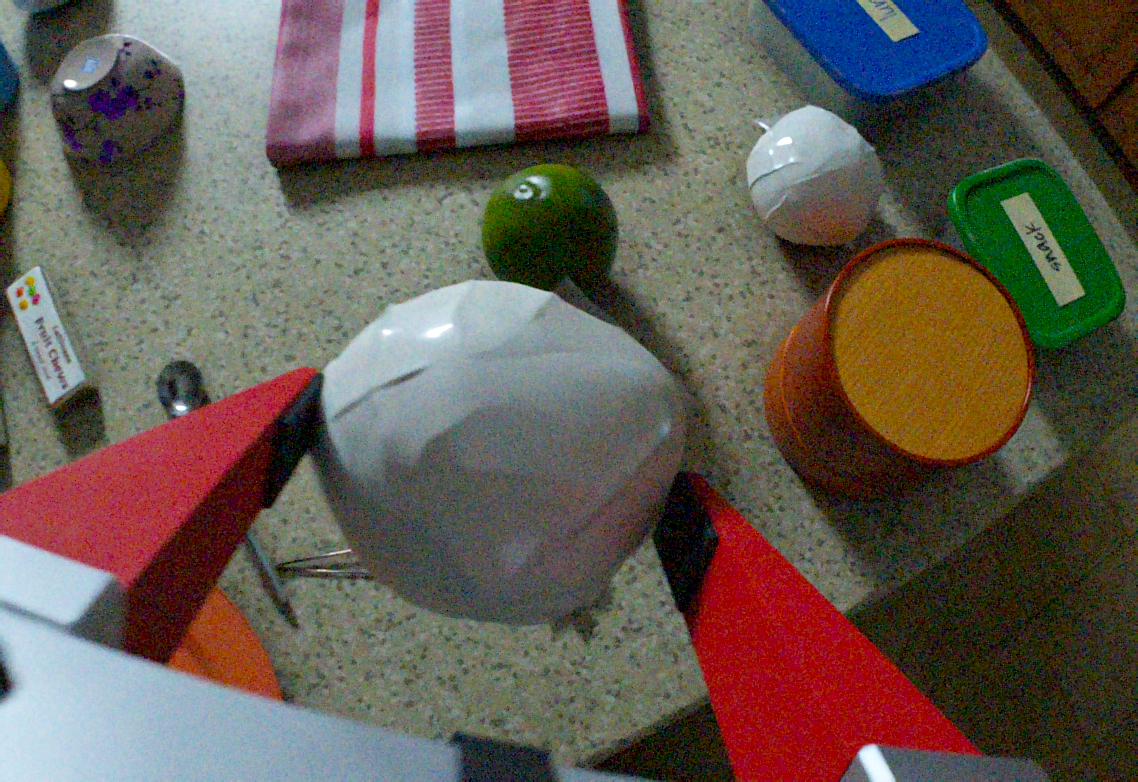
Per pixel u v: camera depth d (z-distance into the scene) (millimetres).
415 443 142
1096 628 1251
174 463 104
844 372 322
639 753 1207
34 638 52
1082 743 1193
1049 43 1452
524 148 456
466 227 442
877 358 324
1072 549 1293
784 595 125
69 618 63
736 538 144
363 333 162
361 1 476
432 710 372
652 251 439
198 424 119
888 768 78
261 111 465
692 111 465
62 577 67
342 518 158
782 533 397
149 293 431
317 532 395
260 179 451
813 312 352
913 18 431
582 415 143
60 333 407
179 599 97
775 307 430
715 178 452
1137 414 1365
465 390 141
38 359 403
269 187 449
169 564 89
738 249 440
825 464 371
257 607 384
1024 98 477
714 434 410
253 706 54
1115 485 1326
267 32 483
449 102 452
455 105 451
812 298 432
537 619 170
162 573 87
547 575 152
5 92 461
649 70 473
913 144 462
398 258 436
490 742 58
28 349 405
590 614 385
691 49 479
